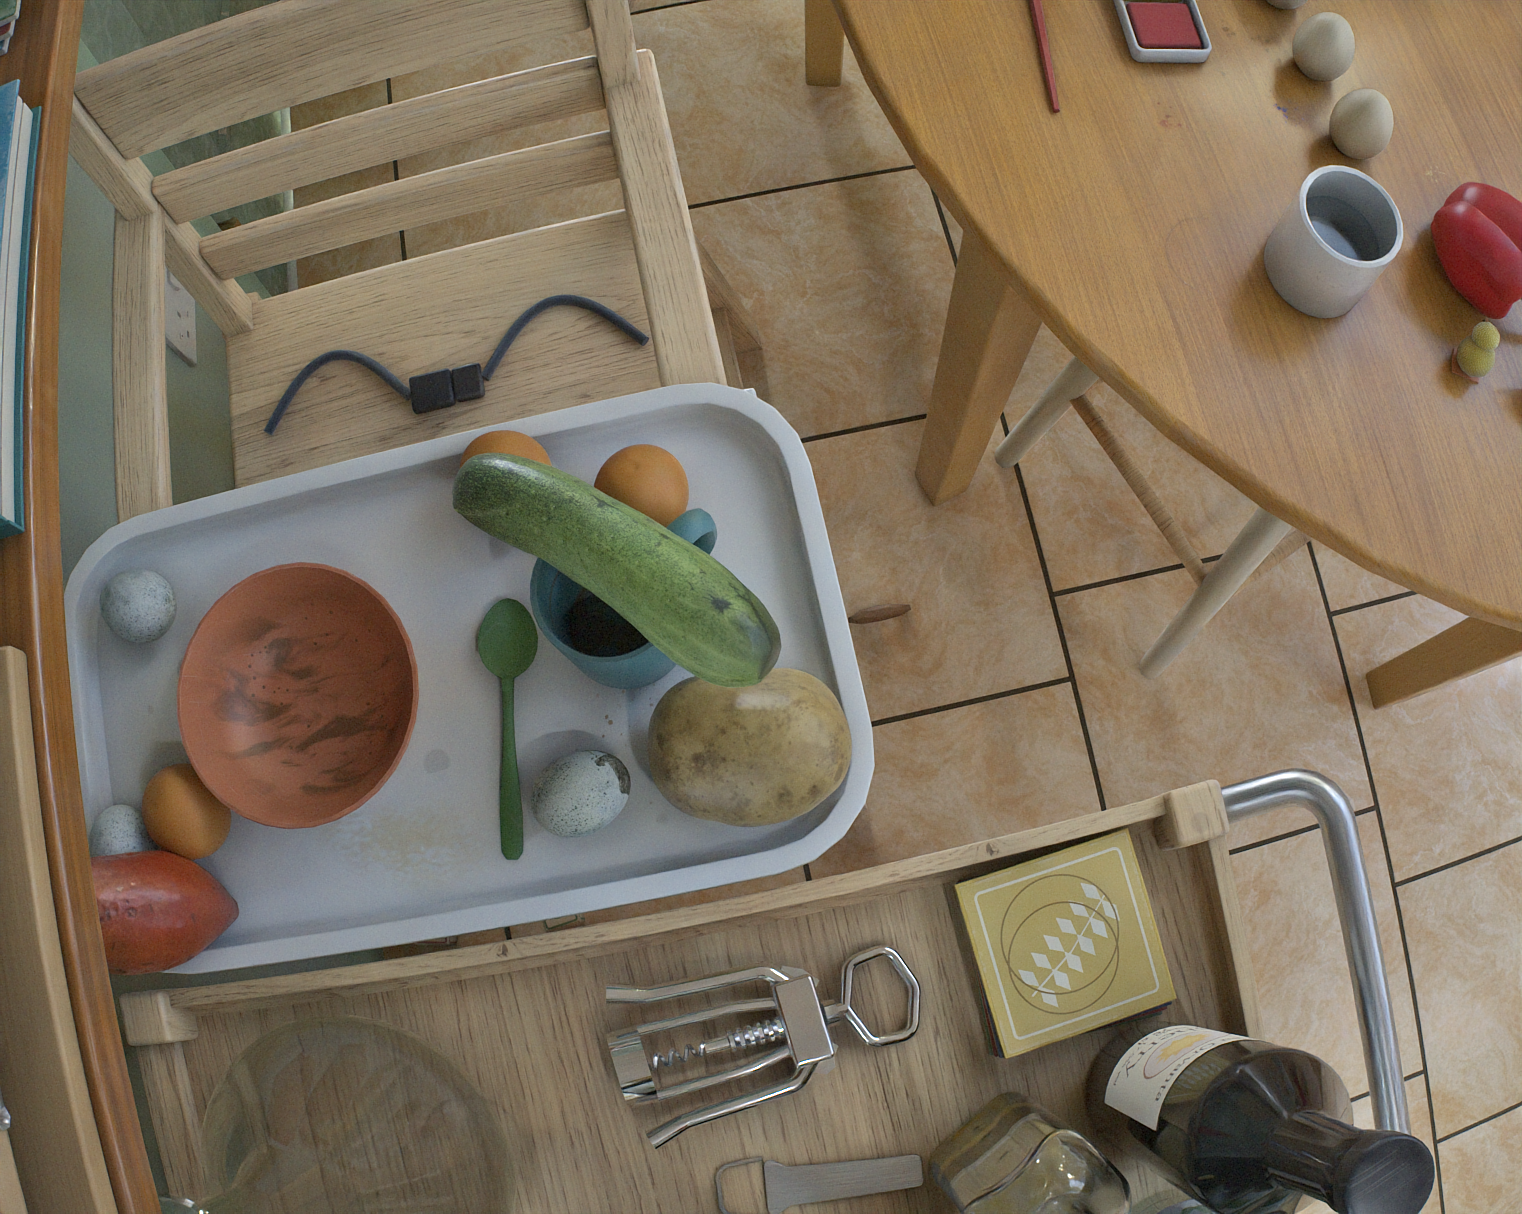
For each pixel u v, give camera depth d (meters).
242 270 0.907
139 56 0.655
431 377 0.955
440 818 0.685
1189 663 1.470
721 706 0.637
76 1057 0.334
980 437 1.325
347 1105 0.666
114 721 0.700
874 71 0.818
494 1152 0.659
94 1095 0.336
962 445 1.318
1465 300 0.773
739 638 0.569
